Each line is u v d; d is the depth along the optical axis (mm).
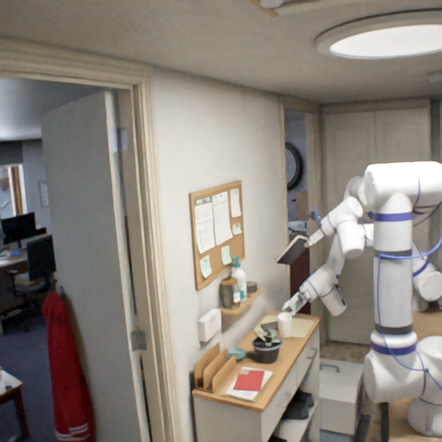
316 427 2464
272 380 1752
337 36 1105
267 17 982
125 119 1460
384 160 3469
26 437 2755
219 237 1941
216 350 1876
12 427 2866
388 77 2113
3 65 938
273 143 2607
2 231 4927
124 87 1386
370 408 2872
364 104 3492
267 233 2531
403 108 3353
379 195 1300
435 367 1337
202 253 1805
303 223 4848
